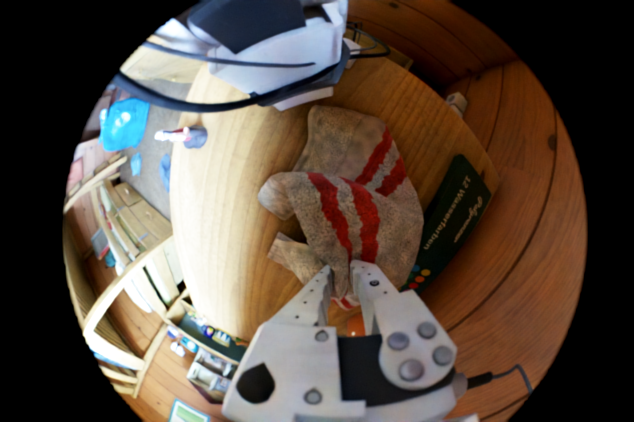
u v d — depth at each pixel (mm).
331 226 84
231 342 1066
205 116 108
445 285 199
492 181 121
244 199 162
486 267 133
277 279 222
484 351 71
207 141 125
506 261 100
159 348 483
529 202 67
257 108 112
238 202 164
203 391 436
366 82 95
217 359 745
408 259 96
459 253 196
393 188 106
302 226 83
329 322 278
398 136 121
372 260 103
